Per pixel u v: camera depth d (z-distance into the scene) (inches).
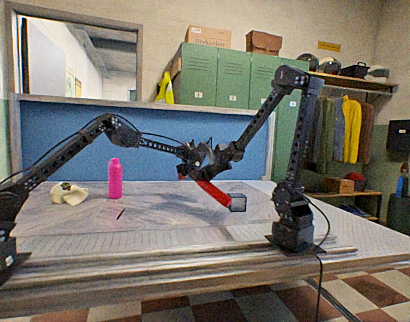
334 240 32.66
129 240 31.05
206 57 72.00
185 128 69.98
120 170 49.35
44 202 44.69
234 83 75.54
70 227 34.04
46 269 23.55
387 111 109.63
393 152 106.77
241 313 54.77
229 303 57.89
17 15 75.21
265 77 78.36
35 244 28.74
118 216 38.46
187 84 71.27
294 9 100.39
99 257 24.74
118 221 37.22
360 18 110.78
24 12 75.08
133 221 37.54
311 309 57.06
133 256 25.65
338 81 99.78
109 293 21.54
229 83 75.06
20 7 73.02
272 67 78.78
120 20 81.64
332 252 28.28
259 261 25.80
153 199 50.30
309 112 27.03
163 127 68.33
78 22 80.22
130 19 82.51
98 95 246.88
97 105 63.24
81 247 28.56
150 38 85.13
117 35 171.85
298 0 100.45
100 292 21.28
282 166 84.28
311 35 104.22
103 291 21.34
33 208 41.15
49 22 109.08
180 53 71.47
